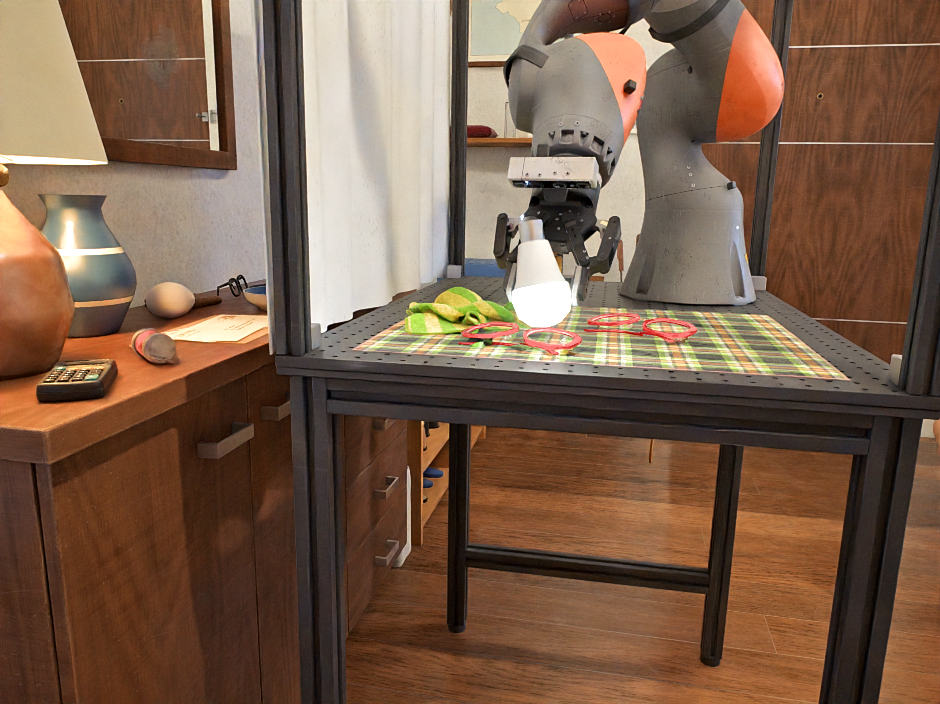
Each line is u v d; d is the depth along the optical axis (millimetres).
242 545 1083
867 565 721
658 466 2892
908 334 681
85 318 1068
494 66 3373
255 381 1091
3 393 782
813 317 3333
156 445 862
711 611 1623
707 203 1223
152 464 857
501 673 1612
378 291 1142
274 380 1152
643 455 3014
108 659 801
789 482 2753
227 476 1028
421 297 1261
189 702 967
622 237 3431
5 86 736
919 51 3033
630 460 2953
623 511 2466
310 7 842
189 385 887
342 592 885
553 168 737
